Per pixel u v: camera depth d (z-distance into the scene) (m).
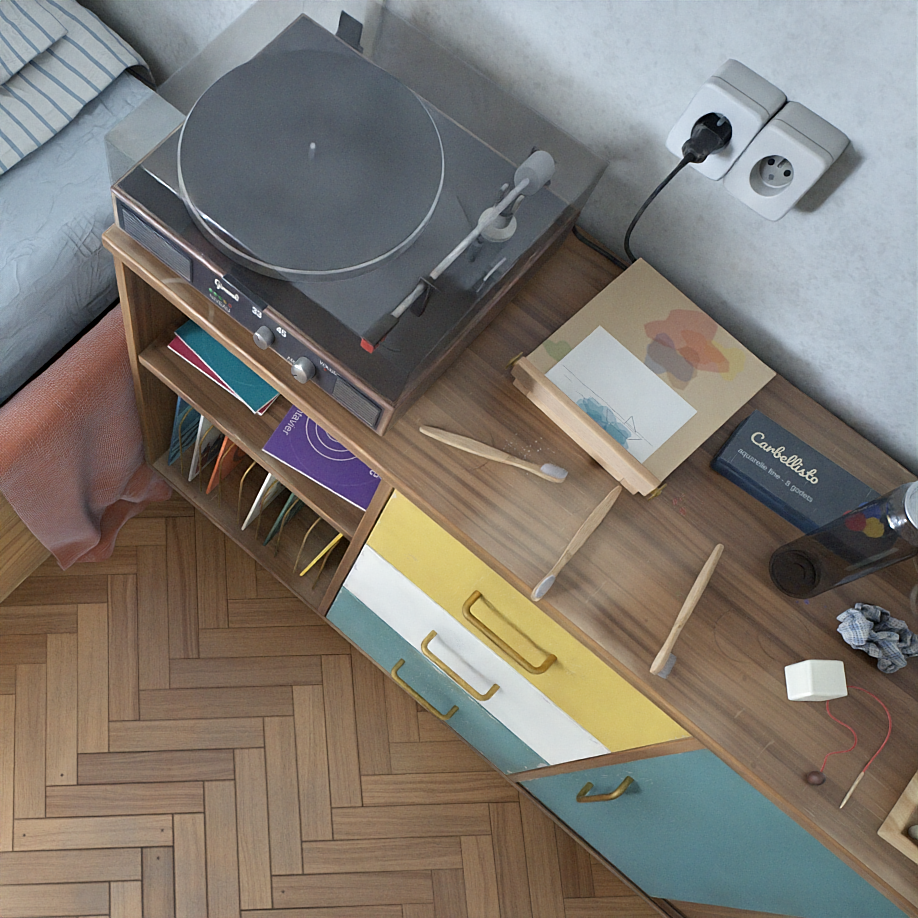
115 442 1.354
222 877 1.498
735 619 0.839
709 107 0.735
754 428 0.861
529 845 1.514
